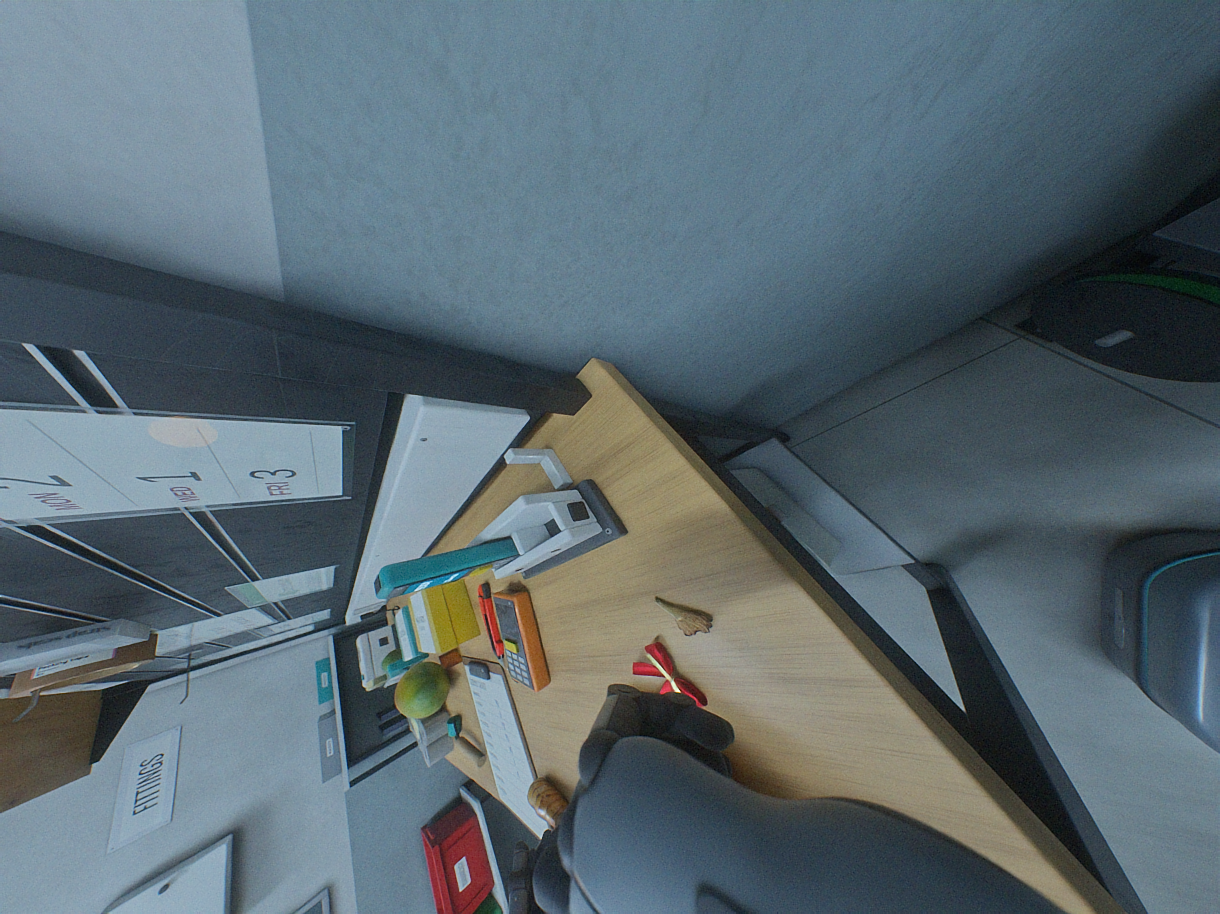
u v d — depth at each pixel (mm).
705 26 134
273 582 507
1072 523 591
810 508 718
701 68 146
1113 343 427
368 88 118
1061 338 511
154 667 800
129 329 122
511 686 489
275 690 1641
